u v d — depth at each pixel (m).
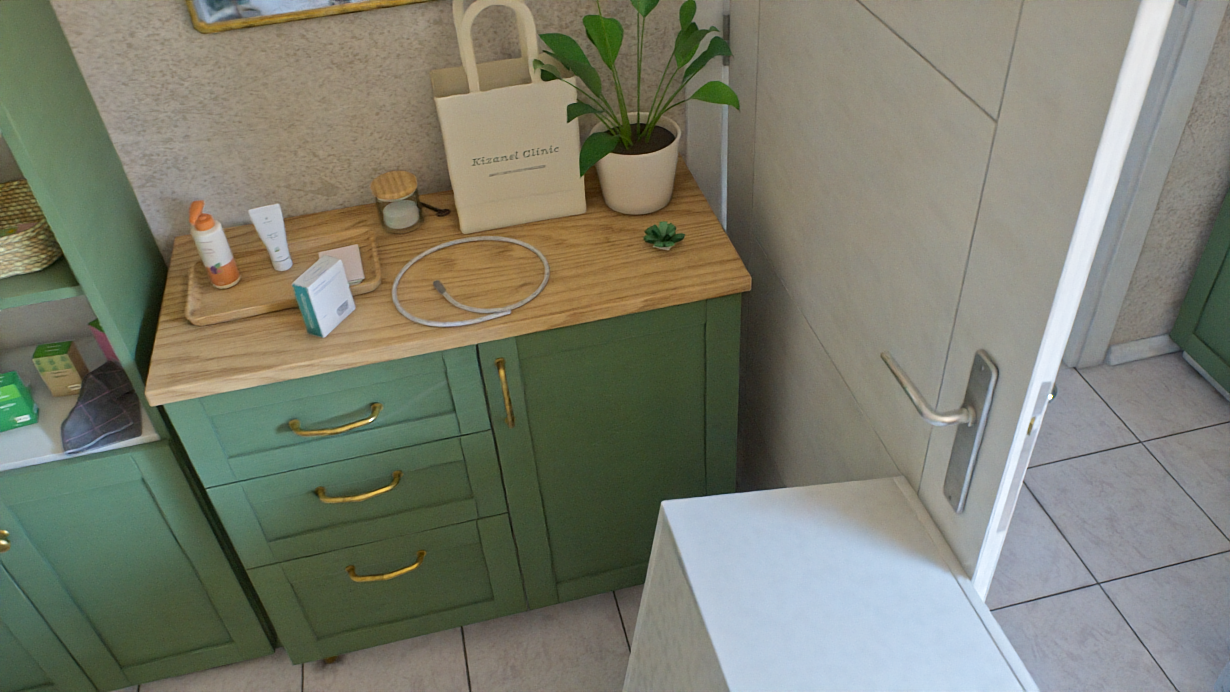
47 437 1.594
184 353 1.476
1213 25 1.977
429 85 1.687
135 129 1.618
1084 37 0.812
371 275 1.589
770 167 1.654
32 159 1.268
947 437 1.201
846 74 1.284
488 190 1.634
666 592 1.267
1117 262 2.348
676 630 1.235
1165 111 2.089
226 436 1.528
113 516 1.656
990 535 1.157
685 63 1.635
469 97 1.522
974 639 1.147
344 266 1.600
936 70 1.058
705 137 1.866
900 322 1.269
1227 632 1.971
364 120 1.700
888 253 1.264
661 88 1.793
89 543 1.681
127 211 1.600
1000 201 0.984
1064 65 0.845
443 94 1.619
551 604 1.983
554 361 1.588
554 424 1.677
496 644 2.043
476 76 1.505
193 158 1.671
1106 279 2.380
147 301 1.611
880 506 1.299
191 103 1.612
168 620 1.848
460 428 1.623
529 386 1.609
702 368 1.675
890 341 1.312
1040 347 0.965
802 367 1.693
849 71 1.273
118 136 1.618
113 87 1.568
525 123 1.572
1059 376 2.552
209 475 1.560
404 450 1.625
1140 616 2.009
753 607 1.146
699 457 1.818
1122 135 0.838
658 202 1.681
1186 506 2.213
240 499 1.608
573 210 1.696
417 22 1.615
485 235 1.670
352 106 1.679
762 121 1.648
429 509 1.727
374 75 1.654
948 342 1.151
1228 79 2.090
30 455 1.565
